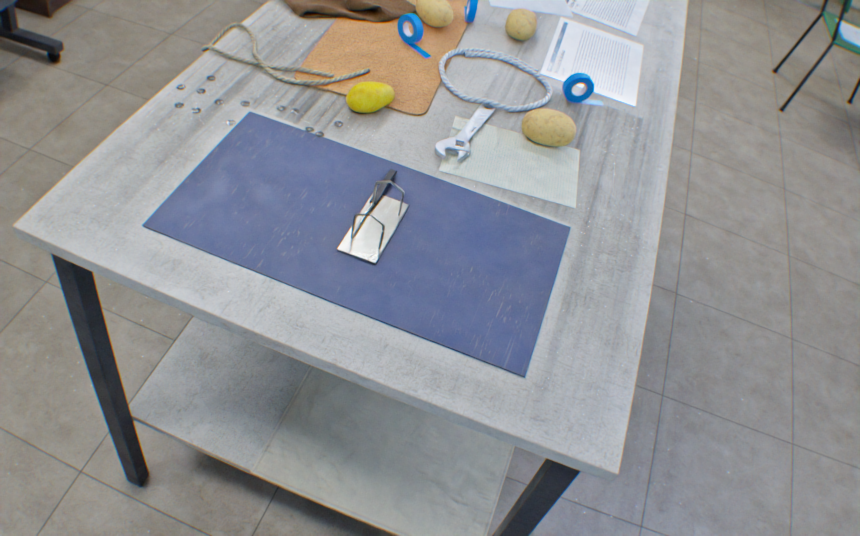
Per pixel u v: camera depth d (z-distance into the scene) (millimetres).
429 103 1317
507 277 1057
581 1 1756
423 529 1390
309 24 1450
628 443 1961
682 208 2724
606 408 933
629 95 1479
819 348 2345
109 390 1299
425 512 1416
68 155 2339
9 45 2715
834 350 2352
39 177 2247
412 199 1135
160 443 1721
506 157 1254
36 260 2021
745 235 2687
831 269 2652
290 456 1447
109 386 1294
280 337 920
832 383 2245
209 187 1076
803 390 2202
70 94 2560
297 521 1654
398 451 1499
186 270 965
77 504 1571
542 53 1533
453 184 1177
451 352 952
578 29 1643
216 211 1045
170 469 1680
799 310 2457
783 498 1912
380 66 1375
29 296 1932
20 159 2287
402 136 1245
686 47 3698
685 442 1994
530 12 1532
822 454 2039
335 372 920
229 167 1113
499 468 1512
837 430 2112
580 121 1377
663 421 2031
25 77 2588
